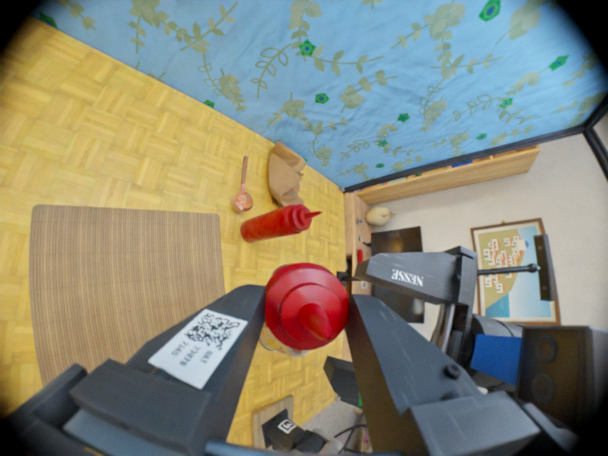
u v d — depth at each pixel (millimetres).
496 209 1034
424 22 186
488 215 1072
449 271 113
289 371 469
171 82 306
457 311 114
